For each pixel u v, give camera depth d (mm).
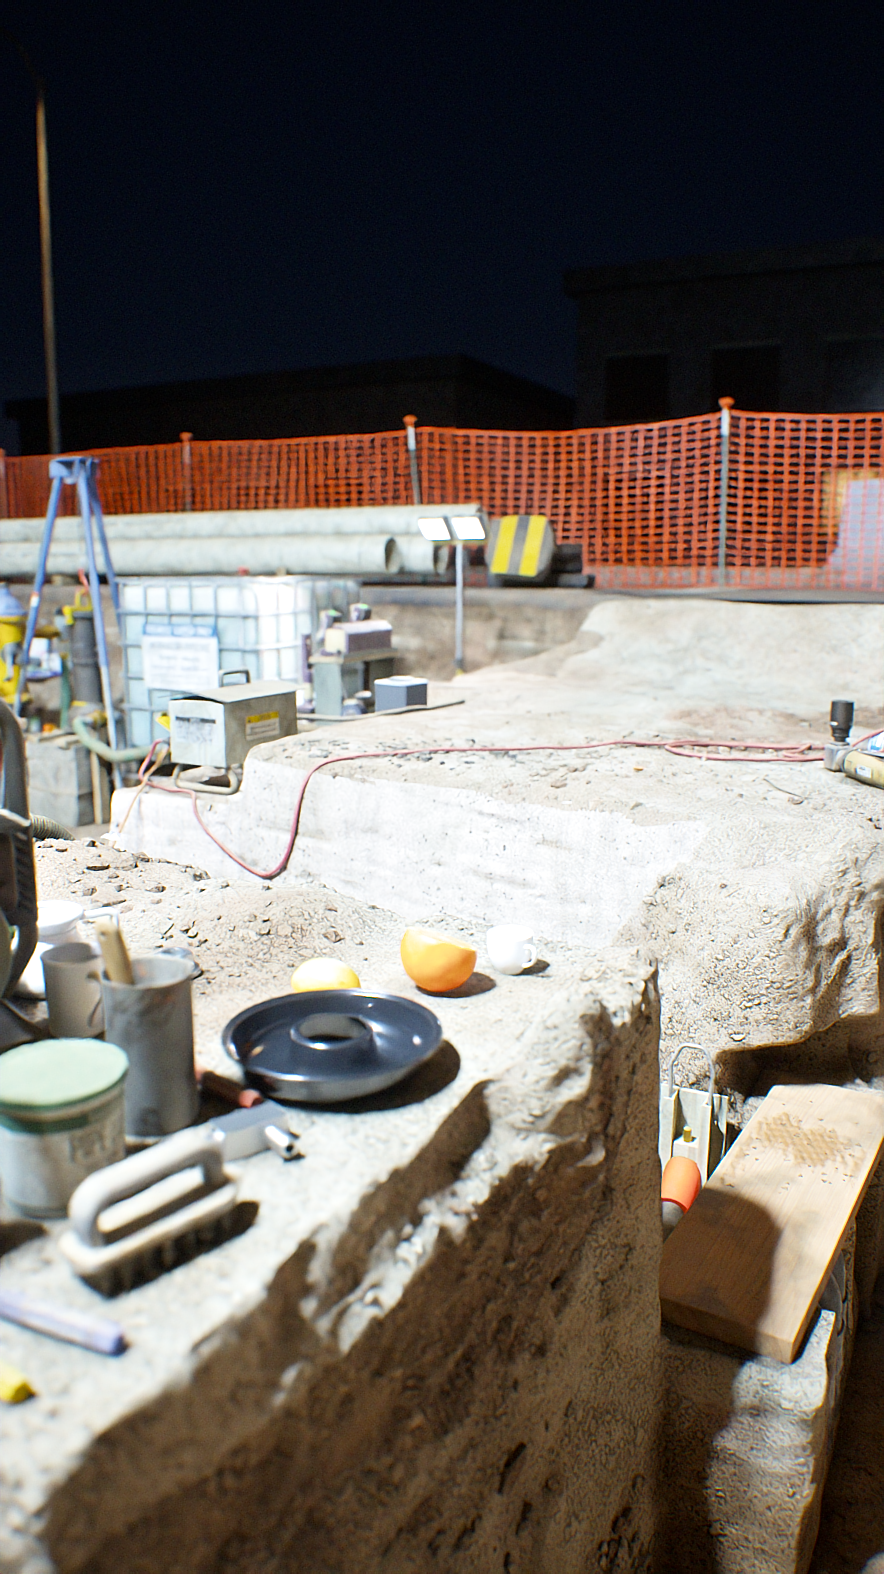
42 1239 876
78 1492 657
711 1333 1516
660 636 5000
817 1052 2353
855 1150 1944
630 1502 1468
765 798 2361
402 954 1390
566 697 4011
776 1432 1452
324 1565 943
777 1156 1928
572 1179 1208
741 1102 2208
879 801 2323
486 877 2505
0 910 1111
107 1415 689
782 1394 1436
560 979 1450
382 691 3927
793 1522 1462
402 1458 1037
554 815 2416
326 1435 889
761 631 4866
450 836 2549
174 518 9138
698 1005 2163
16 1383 691
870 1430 1875
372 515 8269
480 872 2510
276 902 1616
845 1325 1891
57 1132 885
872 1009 2242
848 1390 1974
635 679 4674
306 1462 871
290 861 2773
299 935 1564
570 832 2391
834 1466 1798
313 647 6342
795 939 2076
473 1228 1081
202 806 2958
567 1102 1167
